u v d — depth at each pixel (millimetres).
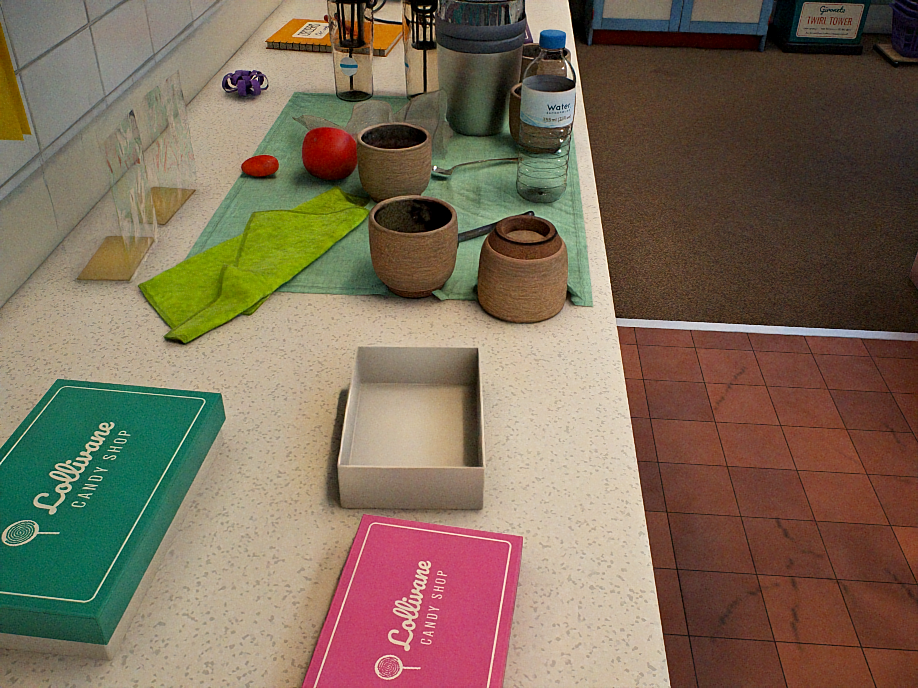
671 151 3394
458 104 1079
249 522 567
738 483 1888
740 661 1524
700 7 4375
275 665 480
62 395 604
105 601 462
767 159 3344
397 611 484
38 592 466
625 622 507
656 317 2423
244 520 568
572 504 584
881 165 3313
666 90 3977
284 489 592
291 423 648
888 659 1532
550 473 608
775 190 3115
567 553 549
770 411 2092
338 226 879
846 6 4341
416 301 789
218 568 535
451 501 574
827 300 2510
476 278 812
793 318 2429
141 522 508
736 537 1761
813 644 1555
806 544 1748
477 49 1028
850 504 1842
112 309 771
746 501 1844
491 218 925
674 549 1732
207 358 713
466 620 479
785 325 2400
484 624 477
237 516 571
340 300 789
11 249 779
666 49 4498
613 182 3150
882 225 2904
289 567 537
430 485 566
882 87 4058
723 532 1771
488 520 571
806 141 3499
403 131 955
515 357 721
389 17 1571
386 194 922
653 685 474
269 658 484
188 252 857
